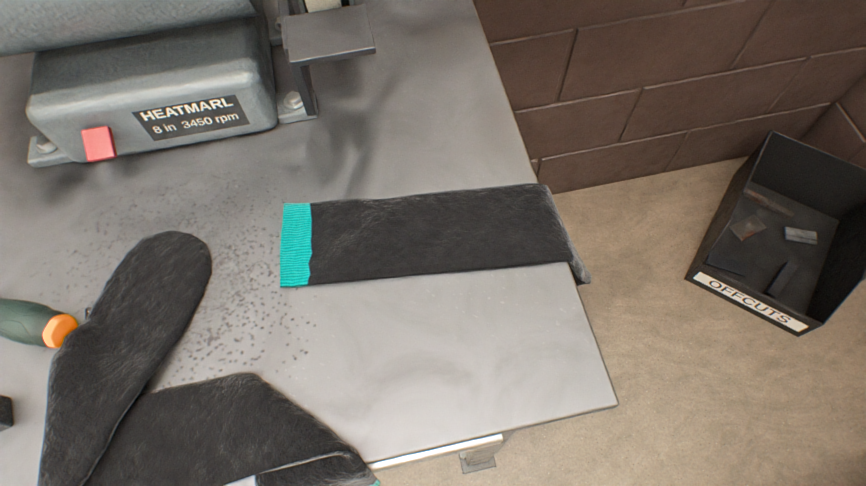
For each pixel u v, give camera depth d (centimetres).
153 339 41.9
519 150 50.4
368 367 41.5
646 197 152.4
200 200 48.7
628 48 105.7
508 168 49.6
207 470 37.6
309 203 47.6
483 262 44.5
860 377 128.6
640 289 139.9
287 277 44.3
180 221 47.8
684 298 138.5
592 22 98.3
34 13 36.8
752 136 147.4
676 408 126.3
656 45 106.7
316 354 42.1
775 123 143.9
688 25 103.6
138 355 41.2
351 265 44.4
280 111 51.7
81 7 37.1
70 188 49.6
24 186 49.8
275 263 45.7
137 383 39.5
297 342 42.5
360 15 37.9
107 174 50.2
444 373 41.2
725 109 132.6
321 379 41.2
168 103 45.8
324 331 42.9
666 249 144.9
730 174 155.2
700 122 135.4
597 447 122.8
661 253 144.4
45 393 41.2
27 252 46.7
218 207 48.3
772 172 147.1
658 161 148.6
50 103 44.5
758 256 143.0
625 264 143.2
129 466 38.0
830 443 122.2
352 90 54.2
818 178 140.5
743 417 125.1
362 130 51.9
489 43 97.4
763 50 115.3
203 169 50.3
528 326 42.7
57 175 50.3
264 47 51.7
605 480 119.7
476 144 50.9
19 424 40.2
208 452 38.1
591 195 153.1
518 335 42.4
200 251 45.5
